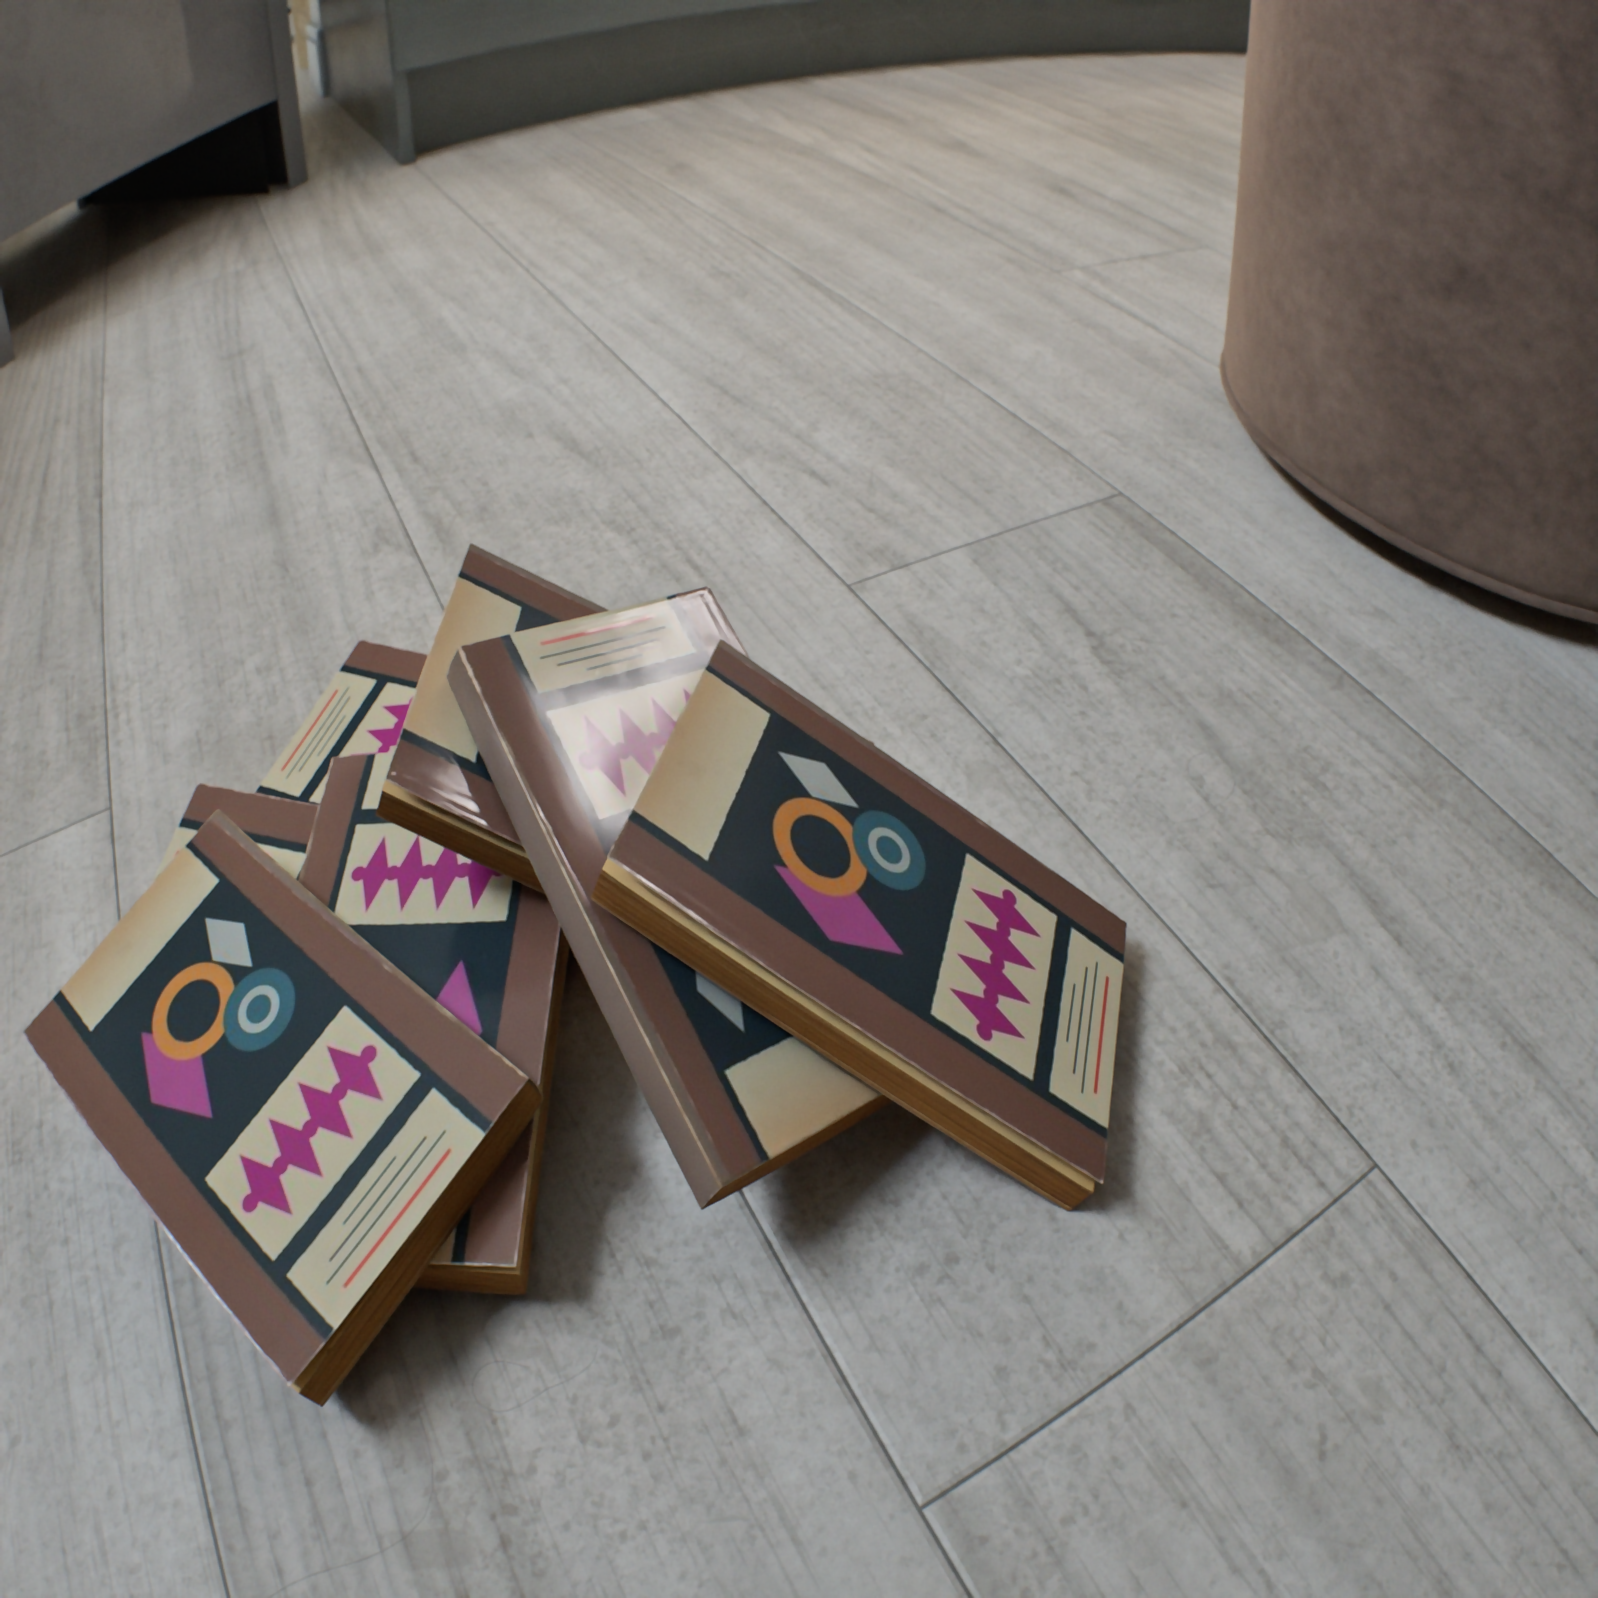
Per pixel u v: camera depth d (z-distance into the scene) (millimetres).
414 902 430
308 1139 361
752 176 1208
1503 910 467
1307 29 573
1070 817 518
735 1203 395
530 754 401
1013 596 636
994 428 774
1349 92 556
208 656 628
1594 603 579
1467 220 525
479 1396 348
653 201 1156
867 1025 370
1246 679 583
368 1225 342
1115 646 603
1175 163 1273
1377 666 590
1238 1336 350
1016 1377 348
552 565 672
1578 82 451
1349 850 497
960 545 673
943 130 1346
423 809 395
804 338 885
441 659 426
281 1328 324
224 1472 325
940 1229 385
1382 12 517
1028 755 547
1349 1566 294
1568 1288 344
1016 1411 340
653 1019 369
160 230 1293
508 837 399
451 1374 352
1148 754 545
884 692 581
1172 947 464
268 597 666
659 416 798
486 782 407
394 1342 359
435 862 439
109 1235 381
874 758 443
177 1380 345
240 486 770
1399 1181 383
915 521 692
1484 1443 312
